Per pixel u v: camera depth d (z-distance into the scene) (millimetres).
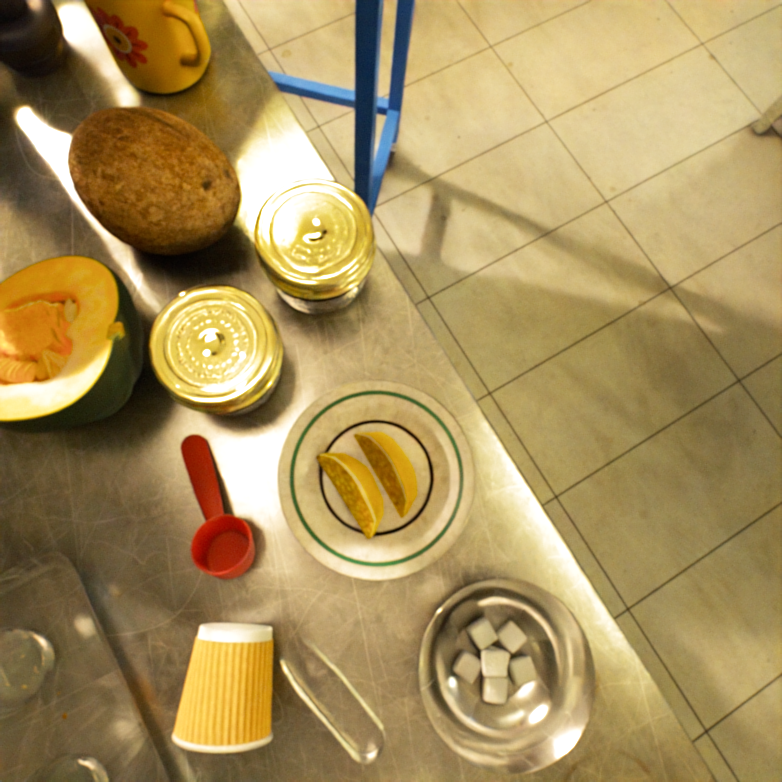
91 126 356
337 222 371
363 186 1013
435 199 1454
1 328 356
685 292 1423
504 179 1478
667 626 1225
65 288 359
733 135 1546
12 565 374
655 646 1214
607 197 1479
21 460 391
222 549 378
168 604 373
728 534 1279
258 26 1560
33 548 378
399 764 357
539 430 1318
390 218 1435
